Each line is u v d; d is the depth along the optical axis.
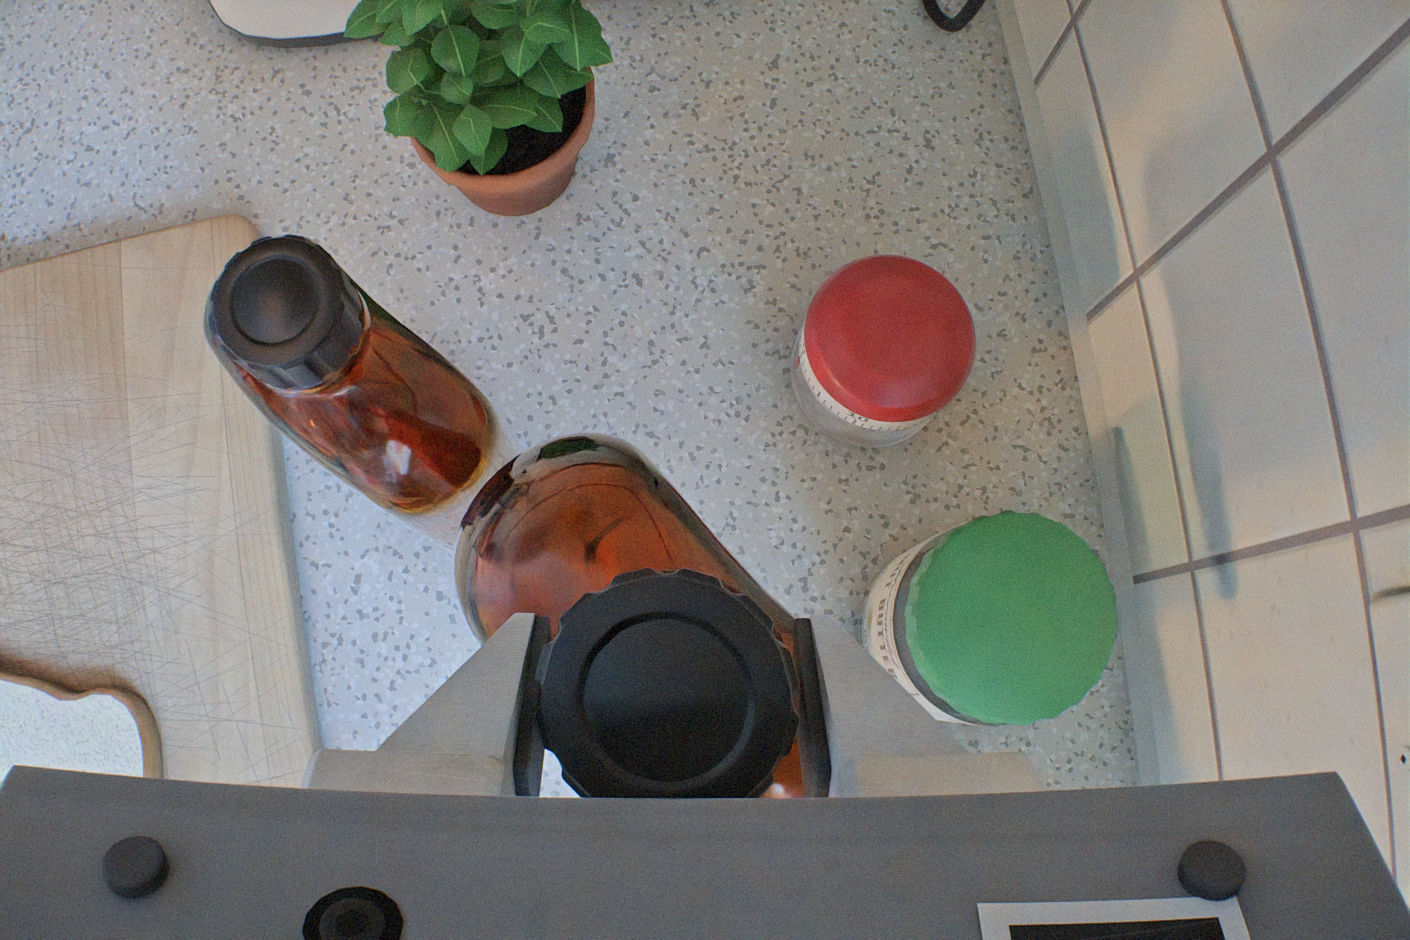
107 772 0.401
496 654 0.150
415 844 0.097
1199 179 0.357
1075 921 0.090
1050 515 0.464
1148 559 0.437
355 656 0.443
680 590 0.140
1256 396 0.341
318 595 0.446
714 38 0.492
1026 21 0.484
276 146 0.476
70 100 0.476
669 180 0.480
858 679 0.146
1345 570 0.300
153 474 0.433
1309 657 0.323
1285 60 0.292
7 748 0.400
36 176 0.470
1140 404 0.429
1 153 0.471
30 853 0.091
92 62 0.480
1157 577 0.430
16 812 0.095
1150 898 0.093
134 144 0.474
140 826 0.096
